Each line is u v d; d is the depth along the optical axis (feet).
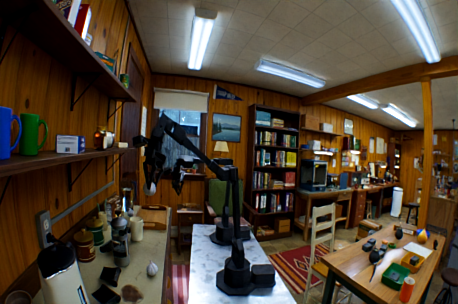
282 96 12.058
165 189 9.934
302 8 4.220
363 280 2.810
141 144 2.185
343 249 4.180
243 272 2.488
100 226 2.512
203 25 5.069
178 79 9.974
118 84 2.942
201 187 10.580
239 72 9.380
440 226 5.291
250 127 10.926
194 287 2.422
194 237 4.002
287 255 9.153
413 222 10.953
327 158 13.514
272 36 5.846
